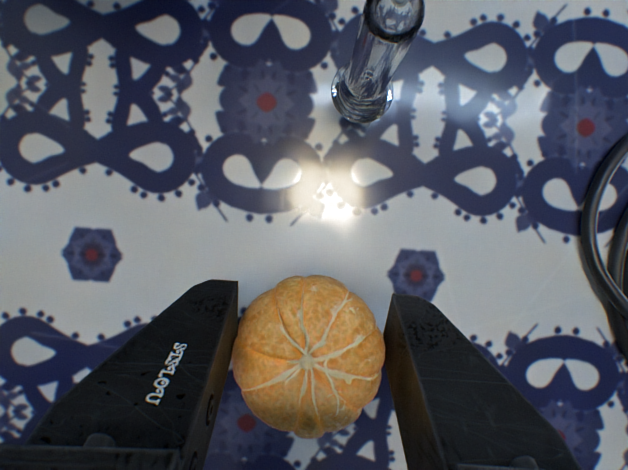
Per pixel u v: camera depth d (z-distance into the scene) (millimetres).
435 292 234
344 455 237
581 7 230
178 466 81
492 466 85
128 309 229
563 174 234
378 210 231
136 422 92
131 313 229
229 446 234
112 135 224
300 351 135
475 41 229
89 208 226
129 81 224
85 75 223
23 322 227
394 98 229
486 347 237
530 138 232
